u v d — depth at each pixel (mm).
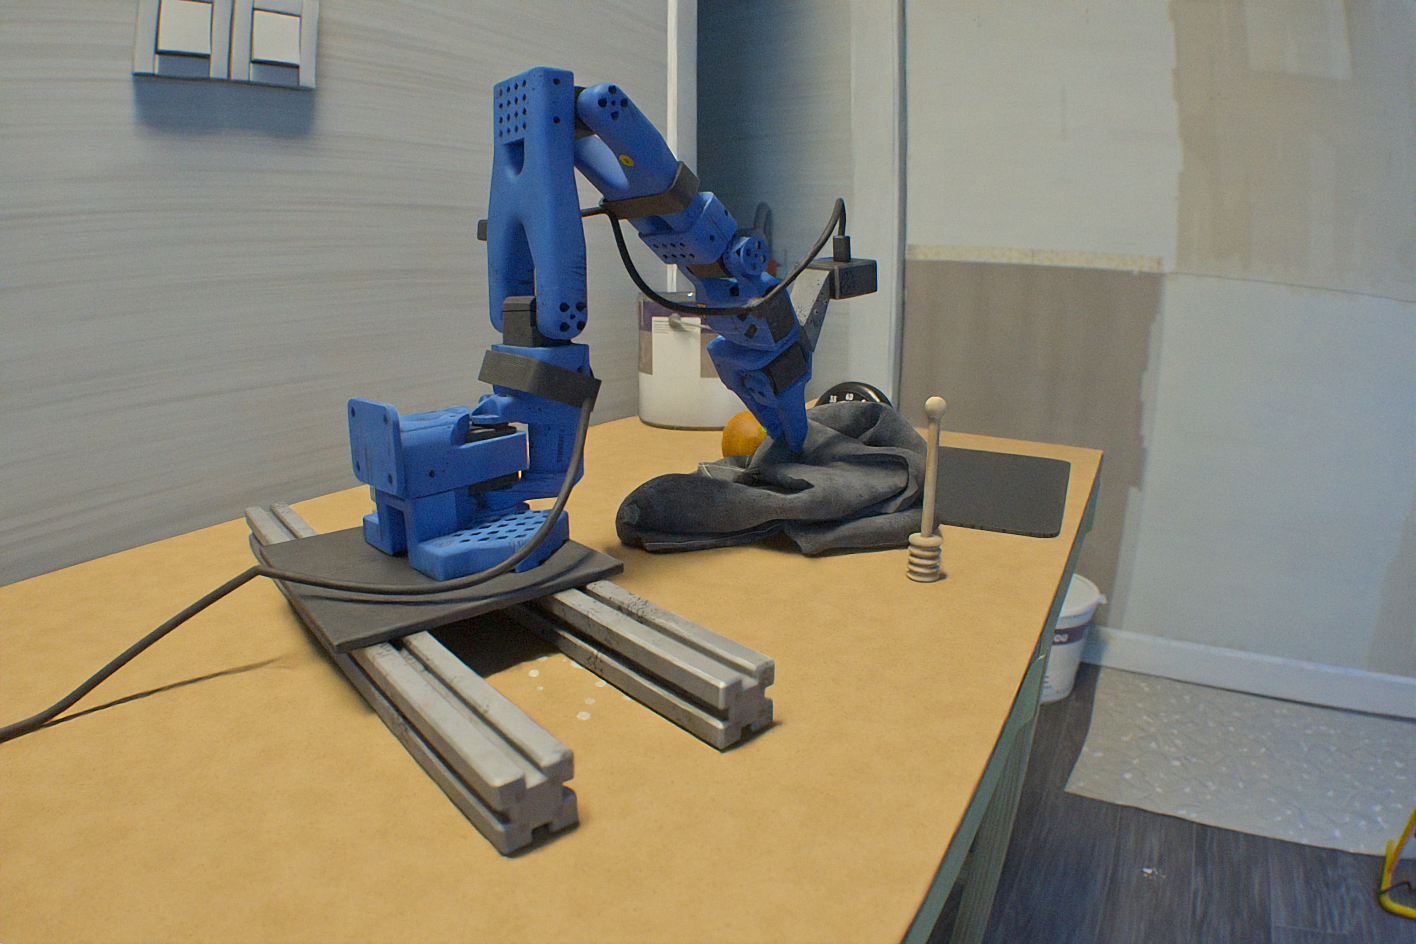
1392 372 1321
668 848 232
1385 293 1296
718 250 459
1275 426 1505
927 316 1917
